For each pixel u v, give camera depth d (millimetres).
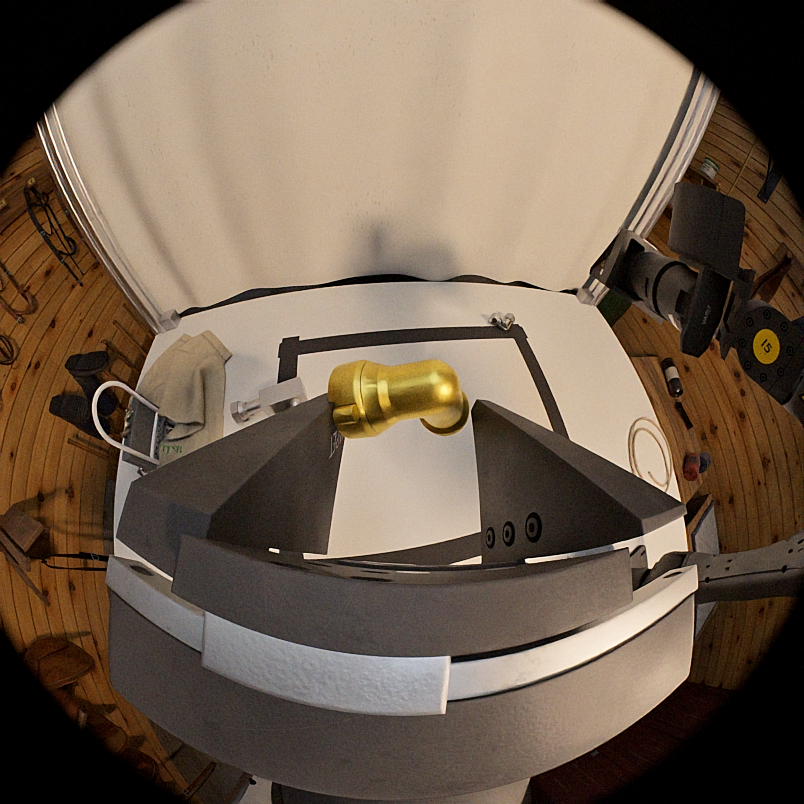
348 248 440
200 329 428
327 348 415
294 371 391
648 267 128
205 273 390
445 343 436
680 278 90
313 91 150
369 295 483
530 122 199
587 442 364
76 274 458
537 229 411
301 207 330
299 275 466
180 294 417
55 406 365
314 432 65
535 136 221
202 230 310
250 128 177
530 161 270
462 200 347
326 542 81
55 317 383
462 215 379
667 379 851
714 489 574
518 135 229
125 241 230
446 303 487
